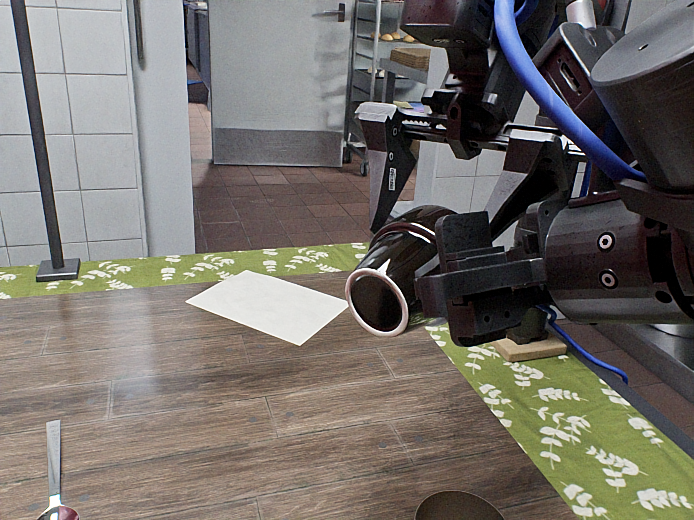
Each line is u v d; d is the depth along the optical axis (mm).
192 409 671
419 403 706
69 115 1519
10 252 1613
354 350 802
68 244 1652
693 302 211
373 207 410
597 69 195
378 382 739
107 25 1462
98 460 592
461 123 391
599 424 695
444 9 331
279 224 3132
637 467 633
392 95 2556
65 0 1413
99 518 529
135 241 1707
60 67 1468
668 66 160
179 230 1872
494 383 757
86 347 770
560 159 360
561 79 250
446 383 746
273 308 892
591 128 244
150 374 726
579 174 2098
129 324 827
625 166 212
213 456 606
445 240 265
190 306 883
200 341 799
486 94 379
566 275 251
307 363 767
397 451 629
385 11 4050
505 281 254
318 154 4139
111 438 621
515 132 358
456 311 262
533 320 805
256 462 602
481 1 339
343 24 3806
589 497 590
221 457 606
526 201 391
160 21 1613
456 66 394
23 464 581
